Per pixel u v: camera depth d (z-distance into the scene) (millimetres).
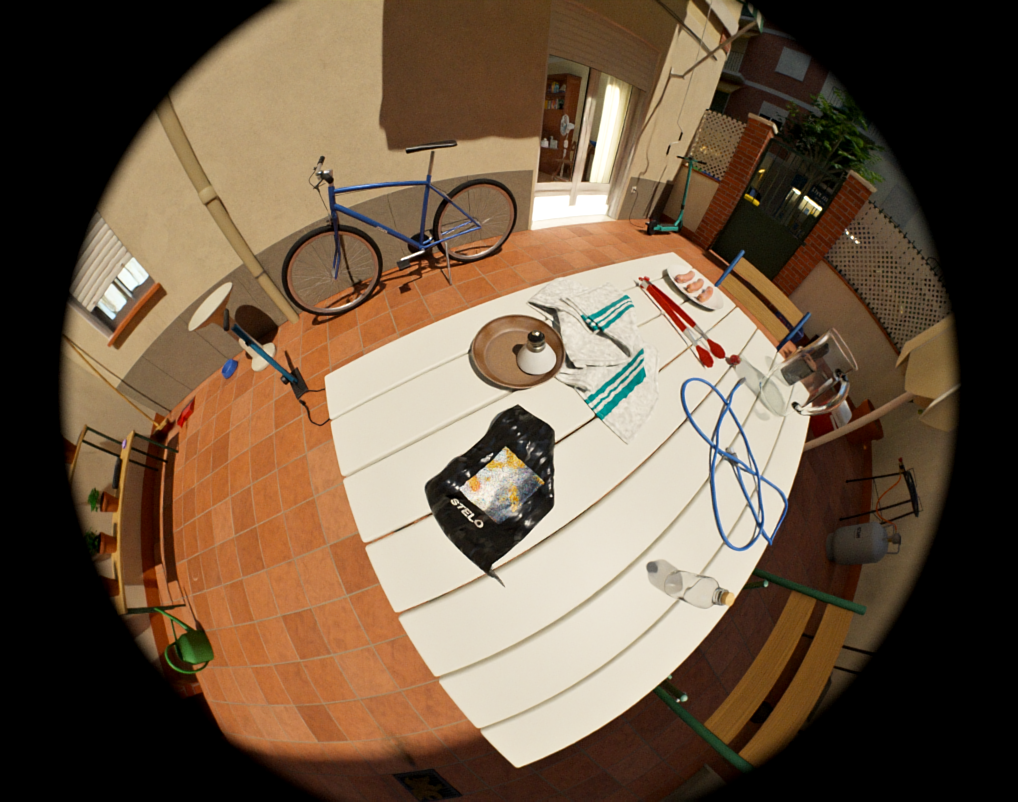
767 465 287
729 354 414
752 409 347
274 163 602
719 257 2390
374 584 696
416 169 1155
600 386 350
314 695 331
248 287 1007
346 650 512
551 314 423
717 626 556
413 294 1520
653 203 2448
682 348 409
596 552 240
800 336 1499
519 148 1323
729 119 1053
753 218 1629
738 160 1294
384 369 357
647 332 422
